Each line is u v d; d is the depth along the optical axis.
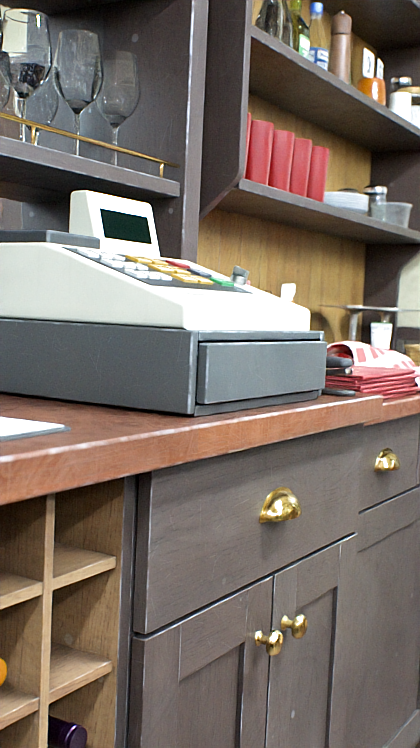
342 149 2.496
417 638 1.962
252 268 2.106
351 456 1.393
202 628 1.039
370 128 2.346
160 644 0.964
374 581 1.696
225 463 1.055
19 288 1.136
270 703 1.212
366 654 1.690
